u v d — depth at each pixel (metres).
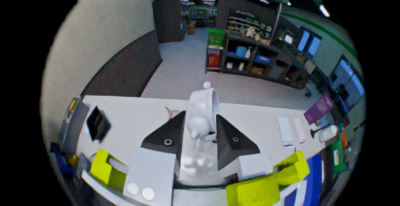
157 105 0.351
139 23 0.947
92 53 0.384
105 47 0.539
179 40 3.234
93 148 0.196
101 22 0.289
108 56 0.641
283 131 0.295
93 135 0.205
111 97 0.368
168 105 0.353
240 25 2.465
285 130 0.297
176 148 0.053
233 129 0.081
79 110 0.213
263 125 0.316
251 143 0.065
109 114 0.308
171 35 3.018
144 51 1.388
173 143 0.056
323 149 0.194
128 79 1.143
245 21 2.282
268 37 2.497
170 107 0.349
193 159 0.249
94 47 0.378
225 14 2.226
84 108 0.258
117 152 0.224
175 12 2.192
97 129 0.253
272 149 0.260
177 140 0.059
